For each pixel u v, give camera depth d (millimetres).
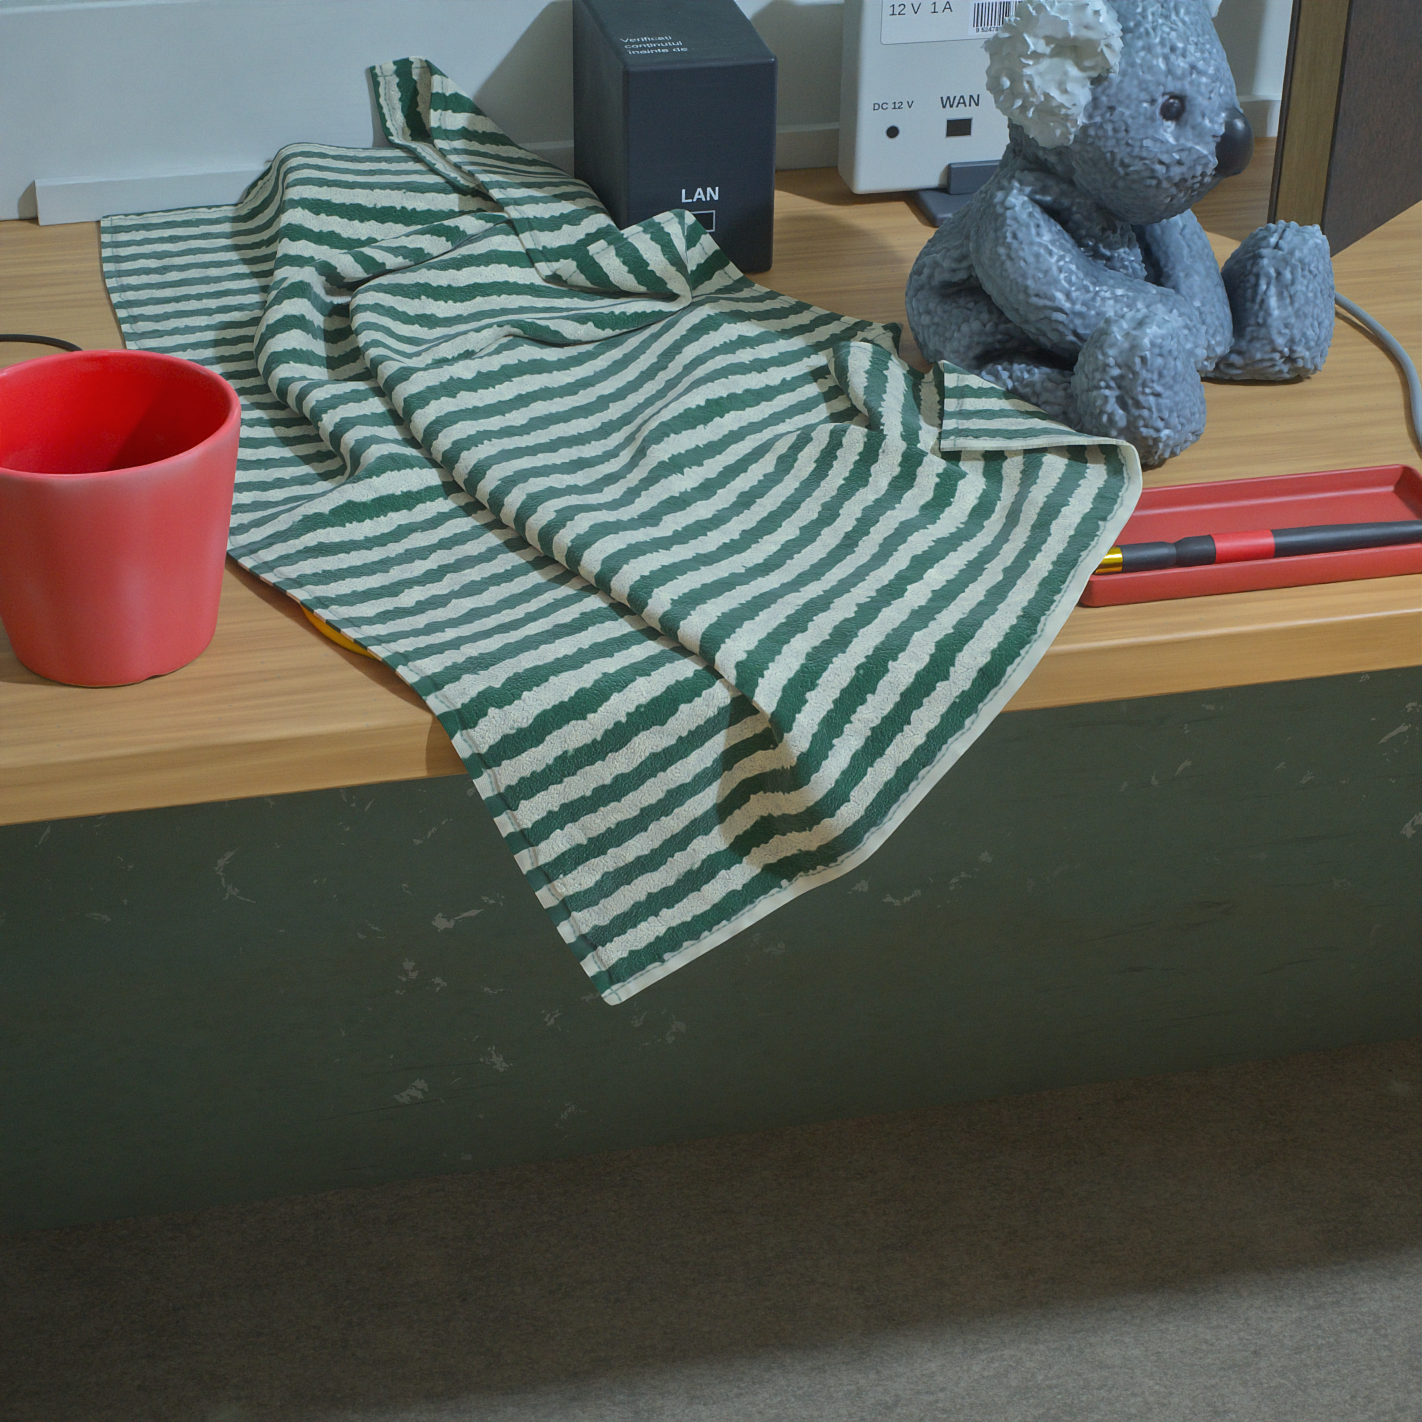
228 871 1808
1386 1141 2019
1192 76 1213
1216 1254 1919
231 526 1175
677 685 1081
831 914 1935
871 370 1282
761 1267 1902
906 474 1205
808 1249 1918
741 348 1316
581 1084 1962
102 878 1789
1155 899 1993
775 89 1363
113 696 1070
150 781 1049
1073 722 1898
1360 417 1287
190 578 1061
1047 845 1947
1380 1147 2013
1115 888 1980
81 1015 1839
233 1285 1879
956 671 1101
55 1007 1831
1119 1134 2022
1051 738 1901
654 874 1111
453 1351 1832
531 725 1069
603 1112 1979
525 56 1472
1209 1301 1880
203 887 1810
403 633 1103
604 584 1123
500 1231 1928
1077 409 1238
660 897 1117
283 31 1436
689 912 1123
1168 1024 2057
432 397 1239
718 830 1113
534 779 1077
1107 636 1119
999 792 1914
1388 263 1436
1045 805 1928
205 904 1817
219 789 1058
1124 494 1184
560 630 1102
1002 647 1107
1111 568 1146
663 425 1238
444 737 1068
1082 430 1239
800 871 1124
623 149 1362
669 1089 1982
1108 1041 2052
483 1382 1809
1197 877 1992
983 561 1157
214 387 1081
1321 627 1134
